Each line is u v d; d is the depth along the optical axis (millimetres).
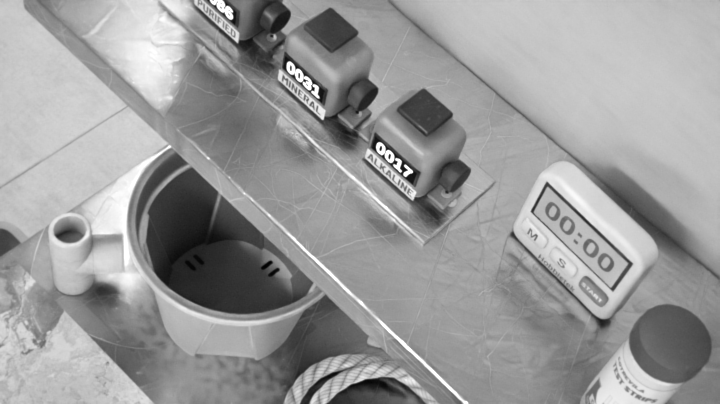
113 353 855
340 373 862
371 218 630
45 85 1995
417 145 607
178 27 676
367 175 640
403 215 630
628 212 659
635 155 639
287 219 621
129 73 654
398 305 605
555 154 672
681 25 566
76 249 819
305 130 649
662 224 655
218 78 662
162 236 854
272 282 893
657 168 633
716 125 587
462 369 592
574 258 606
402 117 614
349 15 702
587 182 584
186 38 673
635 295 631
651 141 624
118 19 672
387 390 874
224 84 660
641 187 650
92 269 845
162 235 853
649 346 514
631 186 655
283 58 644
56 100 1983
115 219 912
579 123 656
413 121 599
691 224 639
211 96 655
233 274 887
